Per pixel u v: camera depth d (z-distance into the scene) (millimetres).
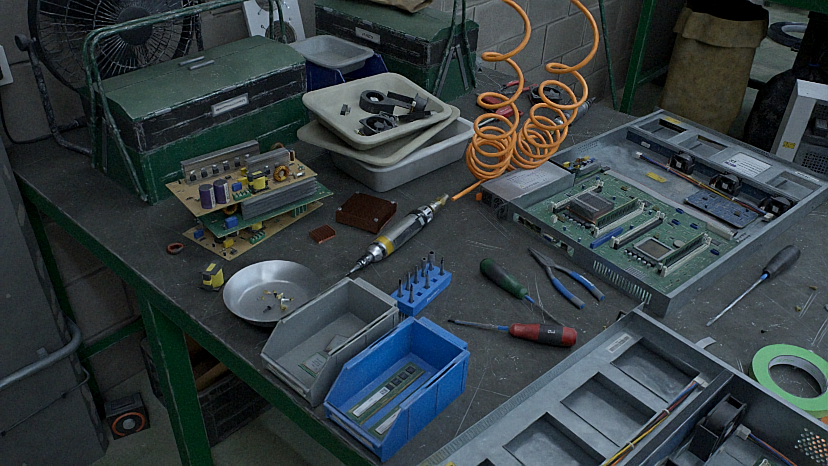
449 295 1111
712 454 858
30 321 1488
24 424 1582
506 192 1311
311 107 1316
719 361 885
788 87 3198
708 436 831
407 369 954
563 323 1065
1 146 1311
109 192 1330
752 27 3154
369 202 1289
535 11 3011
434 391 863
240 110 1373
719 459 858
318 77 1636
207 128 1326
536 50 3161
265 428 1920
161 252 1175
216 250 1182
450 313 1074
